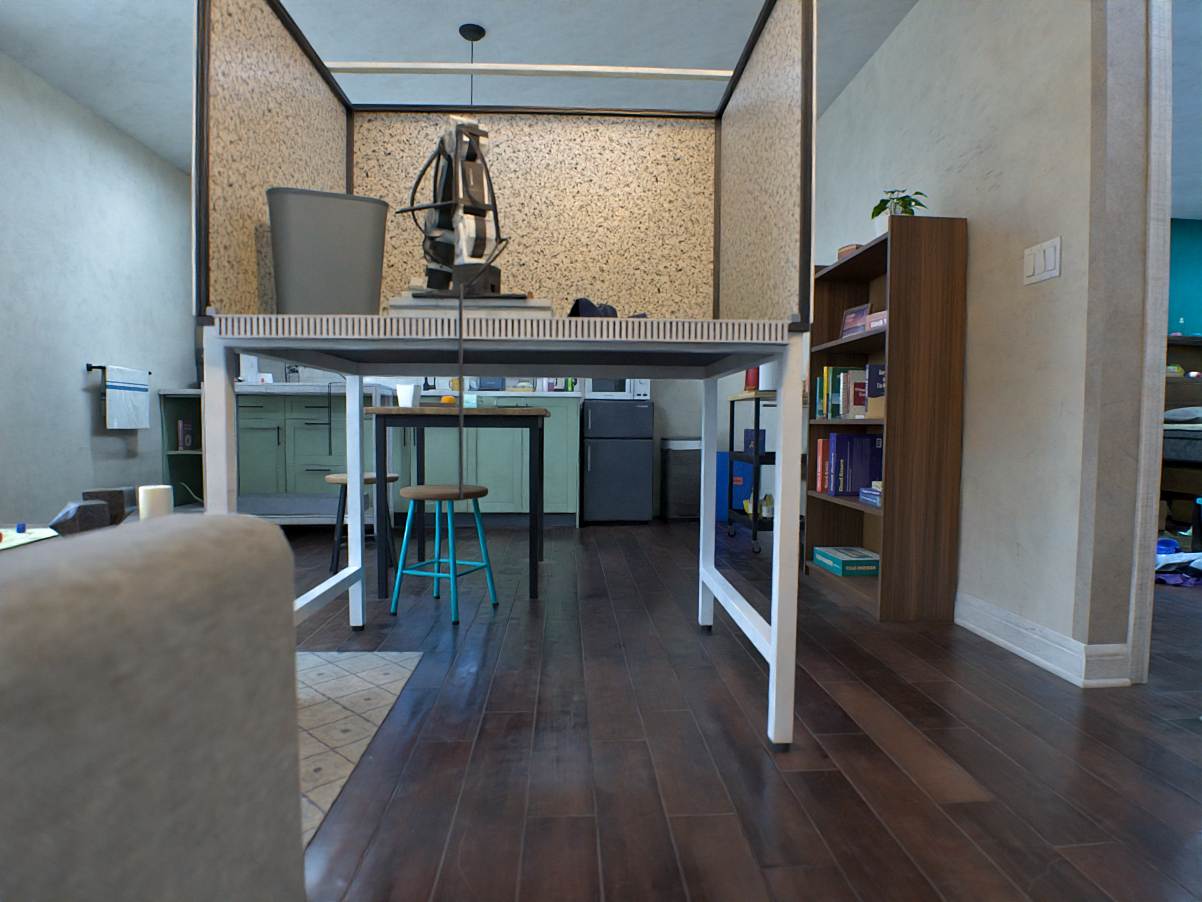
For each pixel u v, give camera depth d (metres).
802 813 1.232
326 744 1.470
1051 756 1.434
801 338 1.420
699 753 1.464
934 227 2.384
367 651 2.098
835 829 1.180
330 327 1.342
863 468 2.946
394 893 1.006
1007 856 1.094
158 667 0.453
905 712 1.673
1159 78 1.748
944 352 2.411
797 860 1.094
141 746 0.432
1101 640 1.839
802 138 1.392
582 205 2.298
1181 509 4.893
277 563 0.651
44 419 3.421
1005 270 2.203
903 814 1.225
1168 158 1.759
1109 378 1.797
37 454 3.374
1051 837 1.143
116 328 3.996
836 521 3.225
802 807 1.252
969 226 2.403
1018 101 2.119
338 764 1.383
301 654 2.043
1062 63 1.916
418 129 2.262
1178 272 5.455
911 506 2.436
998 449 2.244
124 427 3.970
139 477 4.241
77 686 0.373
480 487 2.591
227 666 0.549
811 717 1.647
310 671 1.904
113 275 3.957
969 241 2.405
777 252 1.640
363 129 2.255
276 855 0.638
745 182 1.954
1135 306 1.790
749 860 1.095
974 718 1.633
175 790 0.470
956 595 2.469
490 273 1.452
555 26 2.963
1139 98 1.759
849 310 3.069
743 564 3.476
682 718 1.642
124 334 4.074
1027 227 2.090
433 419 2.708
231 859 0.549
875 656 2.087
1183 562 3.101
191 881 0.487
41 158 3.350
